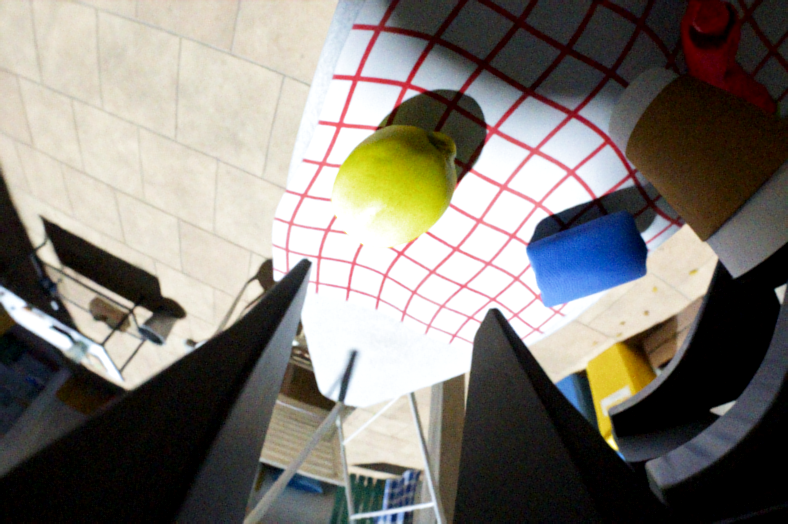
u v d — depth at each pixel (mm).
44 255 1888
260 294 1718
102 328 2492
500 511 54
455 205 249
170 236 1525
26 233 1749
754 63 139
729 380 108
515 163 219
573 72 173
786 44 125
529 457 52
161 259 1661
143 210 1431
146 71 969
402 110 206
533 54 171
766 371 57
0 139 1215
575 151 206
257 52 917
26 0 758
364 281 315
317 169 243
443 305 324
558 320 317
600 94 178
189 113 1074
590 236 208
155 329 1838
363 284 318
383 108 207
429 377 421
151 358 2673
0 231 1806
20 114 1106
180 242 1549
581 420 51
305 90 990
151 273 1766
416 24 170
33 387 3722
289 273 65
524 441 55
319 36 874
